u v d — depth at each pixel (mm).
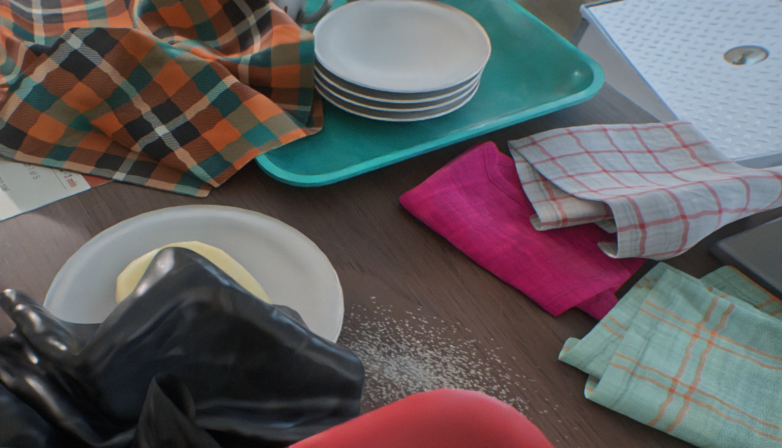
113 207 359
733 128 1151
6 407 228
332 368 254
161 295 236
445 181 348
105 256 321
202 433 183
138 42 374
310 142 386
